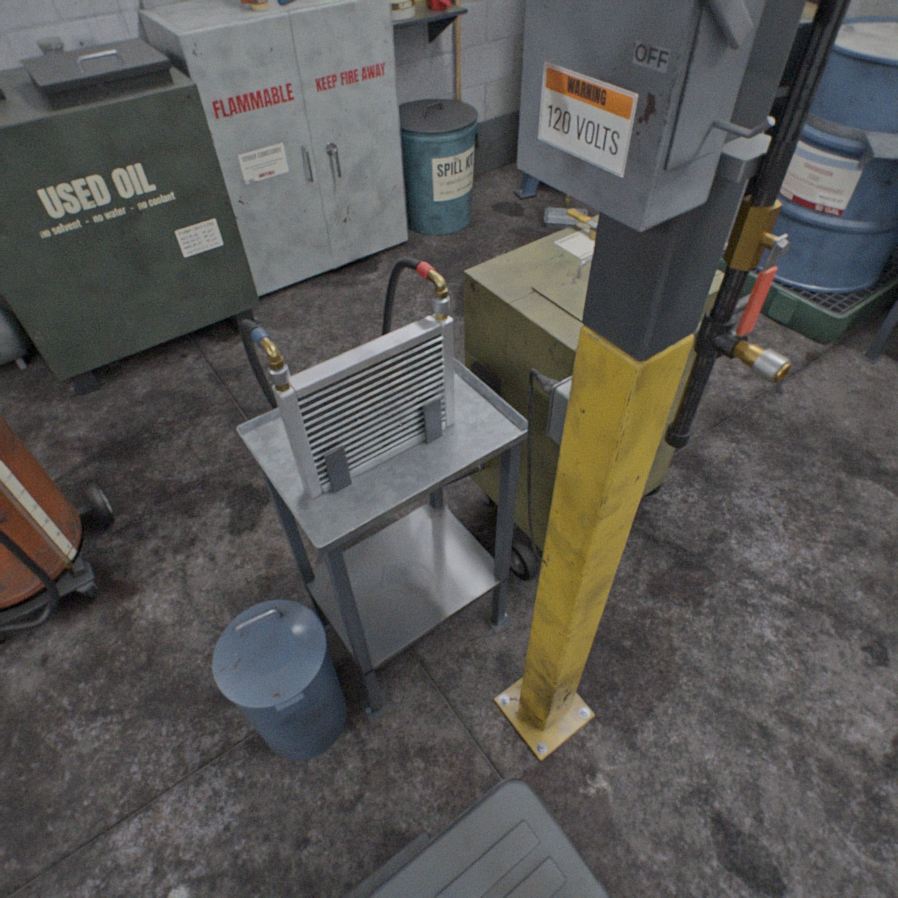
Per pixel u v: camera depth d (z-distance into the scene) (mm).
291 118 2565
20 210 2033
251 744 1616
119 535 2080
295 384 973
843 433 2312
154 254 2368
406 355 1066
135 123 2078
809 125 2359
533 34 499
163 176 2225
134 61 2046
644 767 1555
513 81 3641
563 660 1282
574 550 1018
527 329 1375
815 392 2467
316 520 1112
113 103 2009
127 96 2039
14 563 1663
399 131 2884
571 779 1540
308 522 1110
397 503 1101
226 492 2195
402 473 1183
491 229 3422
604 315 709
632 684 1697
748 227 555
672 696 1672
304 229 2900
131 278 2371
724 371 2567
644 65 430
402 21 2773
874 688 1673
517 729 1614
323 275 3146
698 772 1544
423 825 1481
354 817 1496
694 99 441
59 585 1831
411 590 1620
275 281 2972
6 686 1737
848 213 2413
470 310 1542
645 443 843
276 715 1335
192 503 2165
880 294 2643
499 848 948
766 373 608
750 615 1826
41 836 1485
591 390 791
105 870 1435
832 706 1644
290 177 2712
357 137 2784
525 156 569
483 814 985
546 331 1321
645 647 1767
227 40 2266
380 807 1509
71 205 2110
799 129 496
